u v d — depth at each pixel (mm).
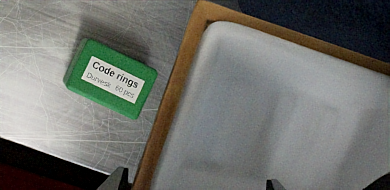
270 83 301
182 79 275
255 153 302
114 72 506
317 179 311
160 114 274
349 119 313
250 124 301
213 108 295
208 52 264
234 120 296
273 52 273
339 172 313
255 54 278
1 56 528
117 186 272
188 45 274
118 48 549
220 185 295
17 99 530
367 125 308
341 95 303
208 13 274
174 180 278
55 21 538
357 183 305
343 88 294
